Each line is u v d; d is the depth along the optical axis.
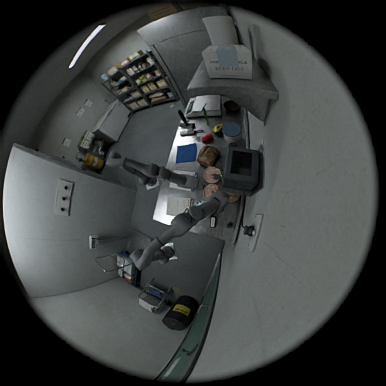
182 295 1.419
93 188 1.274
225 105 0.841
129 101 2.429
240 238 0.494
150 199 2.010
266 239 0.199
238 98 0.236
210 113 0.851
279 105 0.147
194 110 0.859
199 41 0.311
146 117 2.696
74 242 0.959
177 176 0.654
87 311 0.478
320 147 0.056
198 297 1.327
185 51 0.449
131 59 1.001
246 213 0.510
